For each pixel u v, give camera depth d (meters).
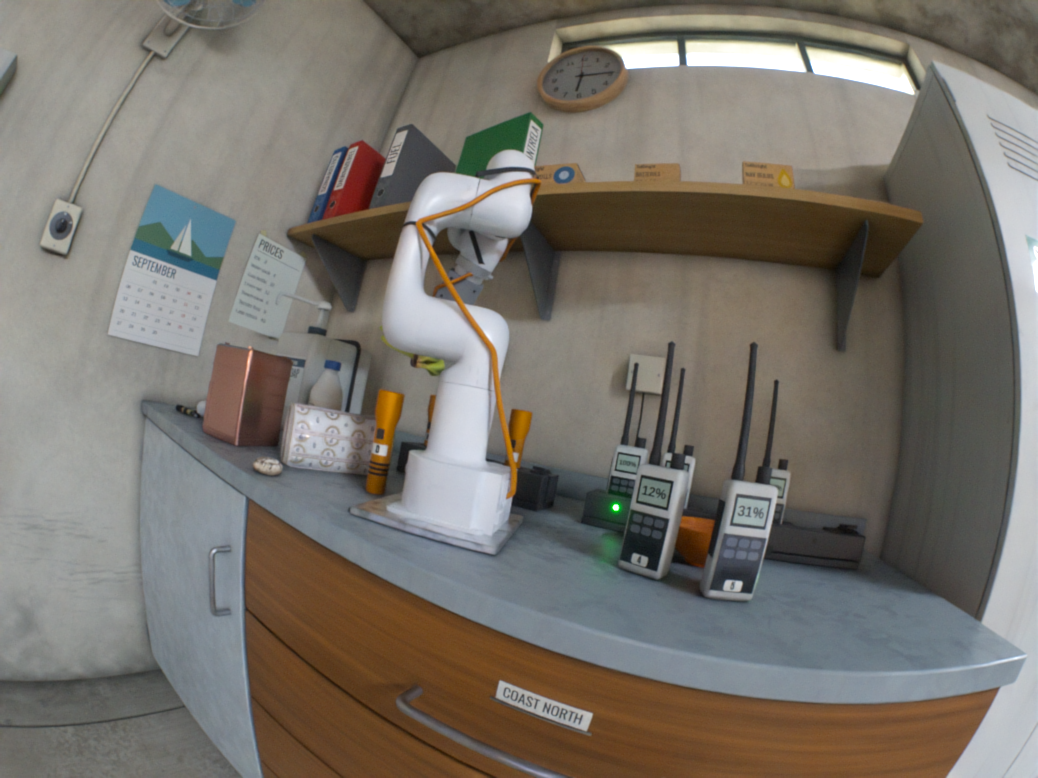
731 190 0.616
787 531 0.521
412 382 1.195
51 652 0.443
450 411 0.520
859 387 0.684
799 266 0.778
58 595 0.529
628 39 1.159
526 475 0.729
